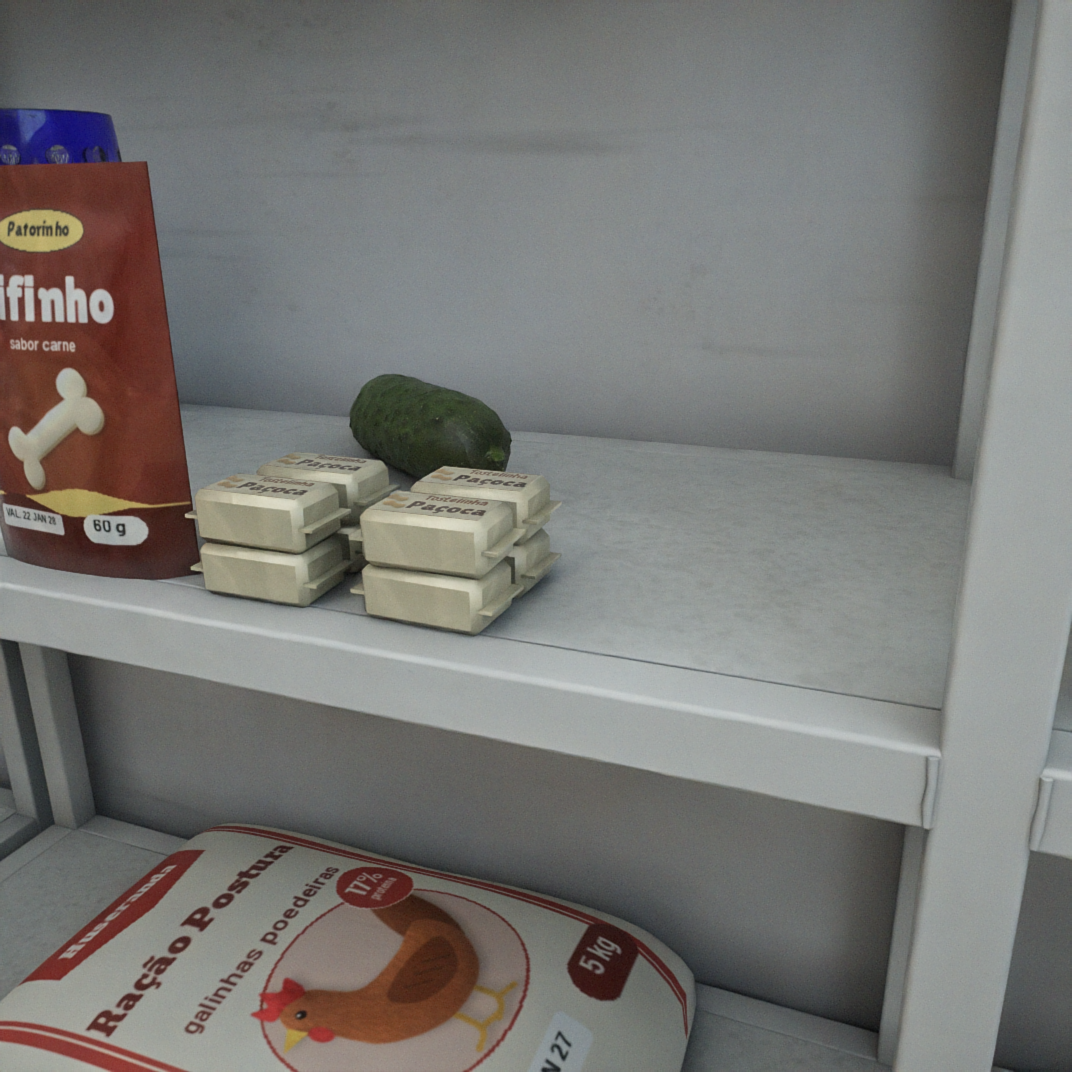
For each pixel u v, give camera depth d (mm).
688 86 530
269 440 592
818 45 501
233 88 632
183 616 348
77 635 371
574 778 699
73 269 355
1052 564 233
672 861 689
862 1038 639
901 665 305
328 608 353
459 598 322
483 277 608
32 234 359
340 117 611
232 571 355
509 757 715
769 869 661
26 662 817
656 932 713
